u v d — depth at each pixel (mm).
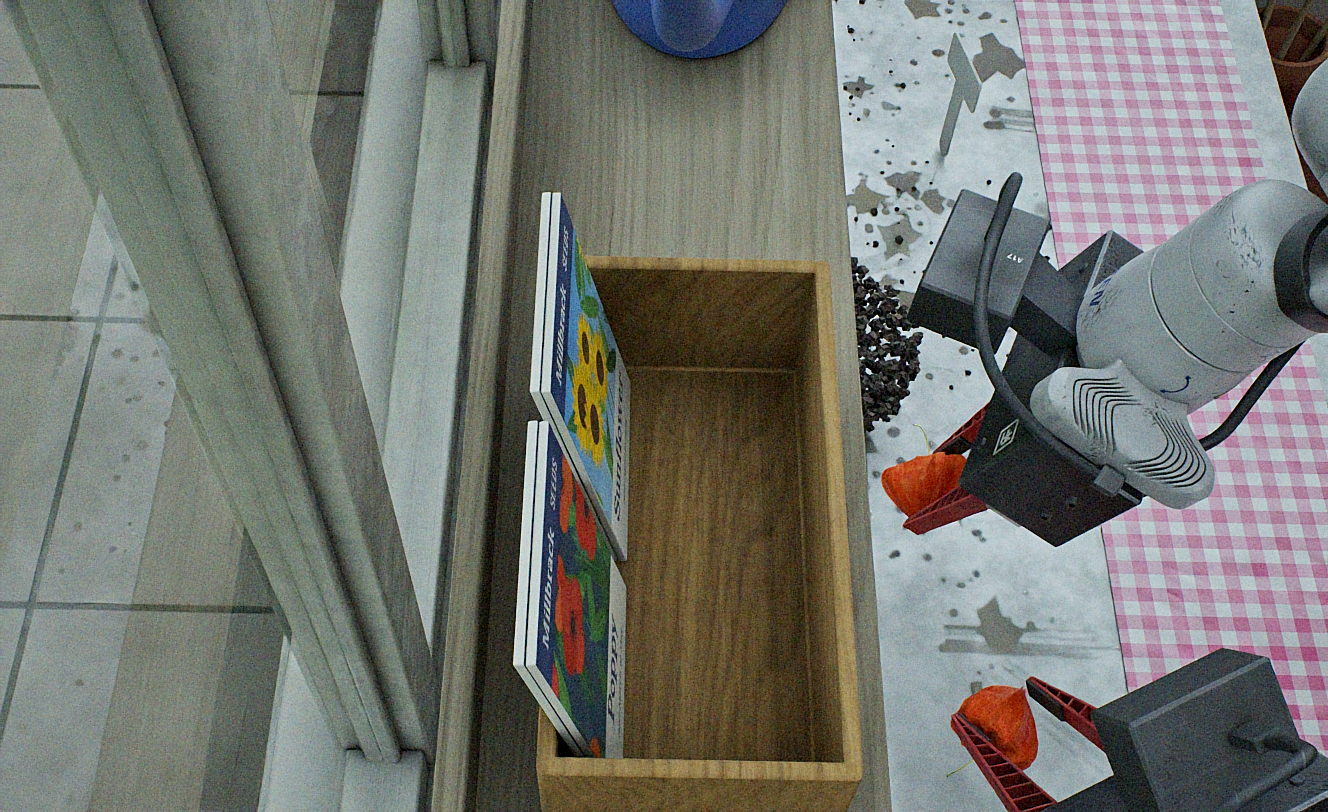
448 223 1259
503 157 671
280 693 1083
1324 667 942
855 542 613
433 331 1201
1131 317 678
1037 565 977
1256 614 960
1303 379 1054
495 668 582
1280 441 1028
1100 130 1173
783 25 765
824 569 545
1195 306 647
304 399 651
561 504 495
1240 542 987
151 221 550
